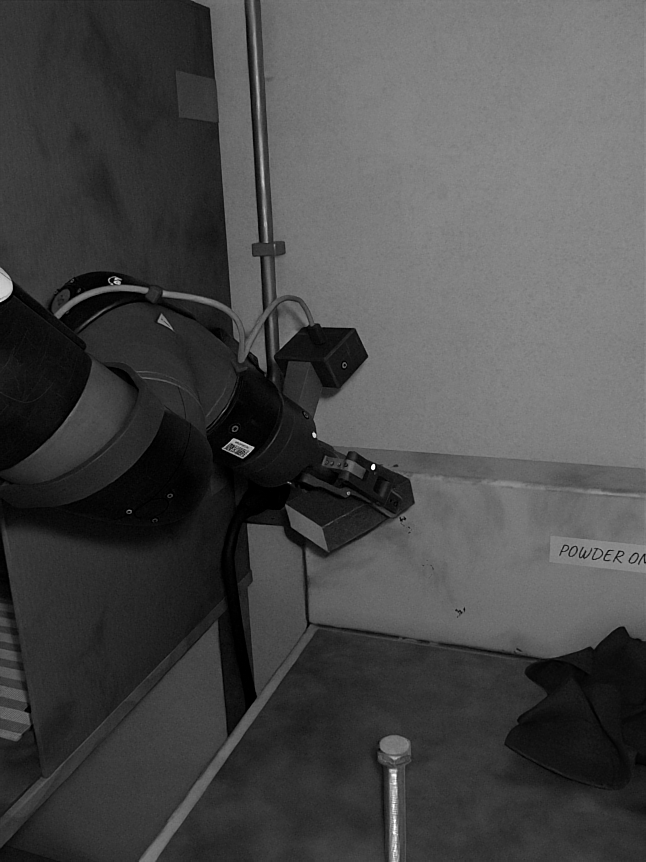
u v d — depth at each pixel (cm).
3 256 65.0
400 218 93.7
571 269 88.8
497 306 92.7
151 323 51.4
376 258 96.1
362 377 101.0
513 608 86.4
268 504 99.7
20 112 65.7
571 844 62.3
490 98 86.7
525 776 69.7
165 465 43.4
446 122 89.0
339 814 66.3
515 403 95.2
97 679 80.9
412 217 93.2
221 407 58.0
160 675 92.5
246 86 95.6
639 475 82.9
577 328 90.4
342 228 96.5
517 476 84.0
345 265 97.7
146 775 134.8
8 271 65.6
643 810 65.4
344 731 76.5
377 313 98.0
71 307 51.4
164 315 53.4
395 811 58.5
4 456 37.6
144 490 43.3
